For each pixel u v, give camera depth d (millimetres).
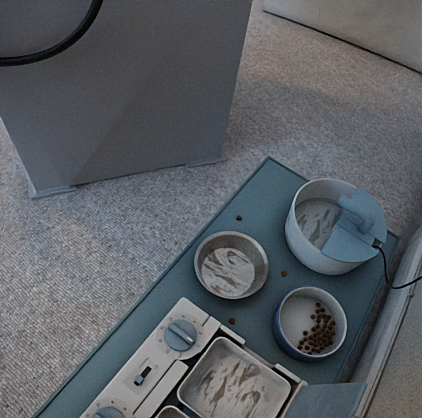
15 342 532
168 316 530
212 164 800
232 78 616
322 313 617
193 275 640
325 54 1162
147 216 702
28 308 566
